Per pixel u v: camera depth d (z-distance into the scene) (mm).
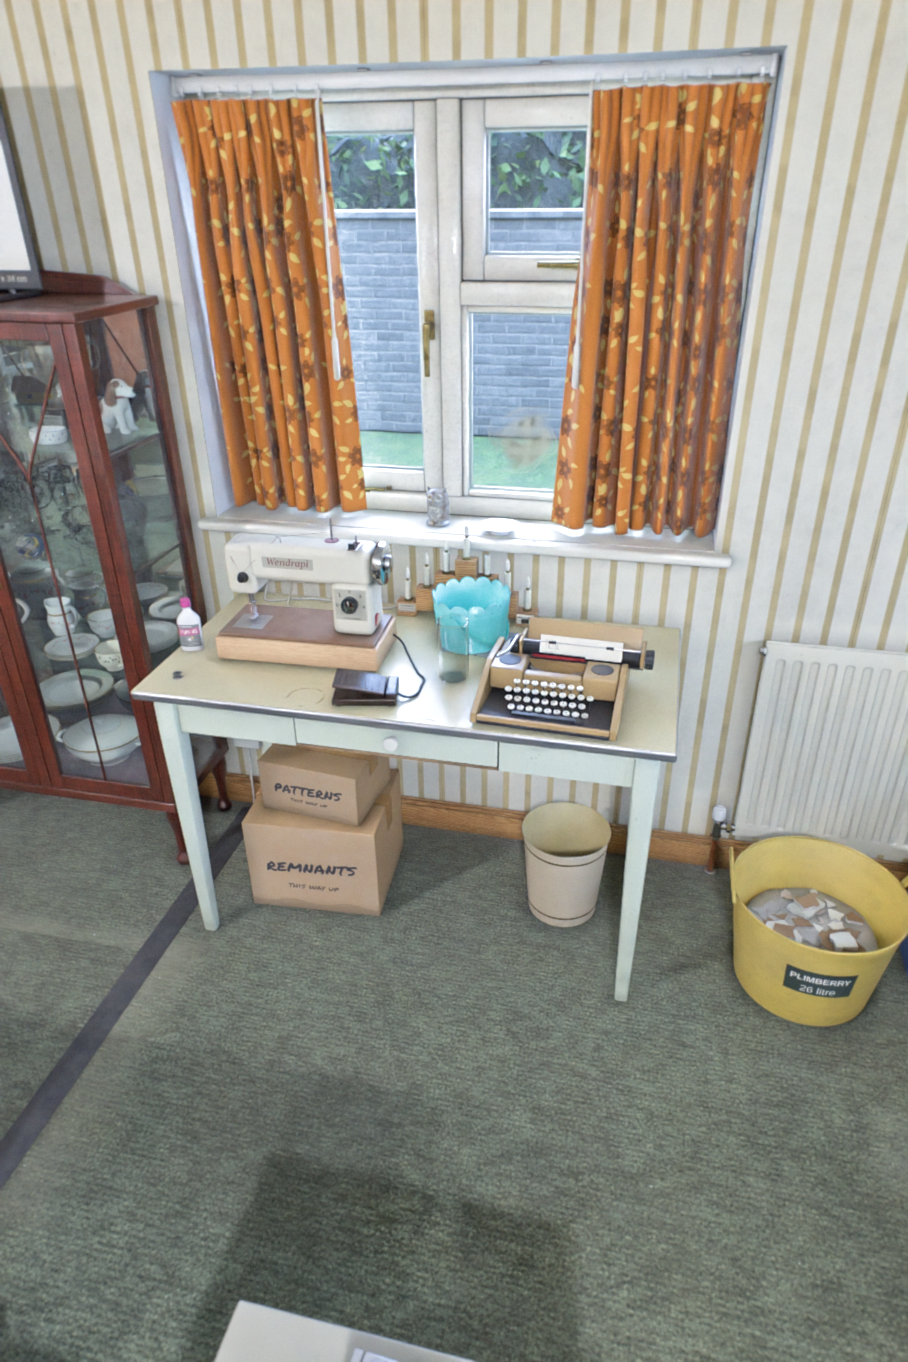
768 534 2083
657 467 2165
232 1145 1837
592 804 2570
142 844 2675
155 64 1901
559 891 2285
